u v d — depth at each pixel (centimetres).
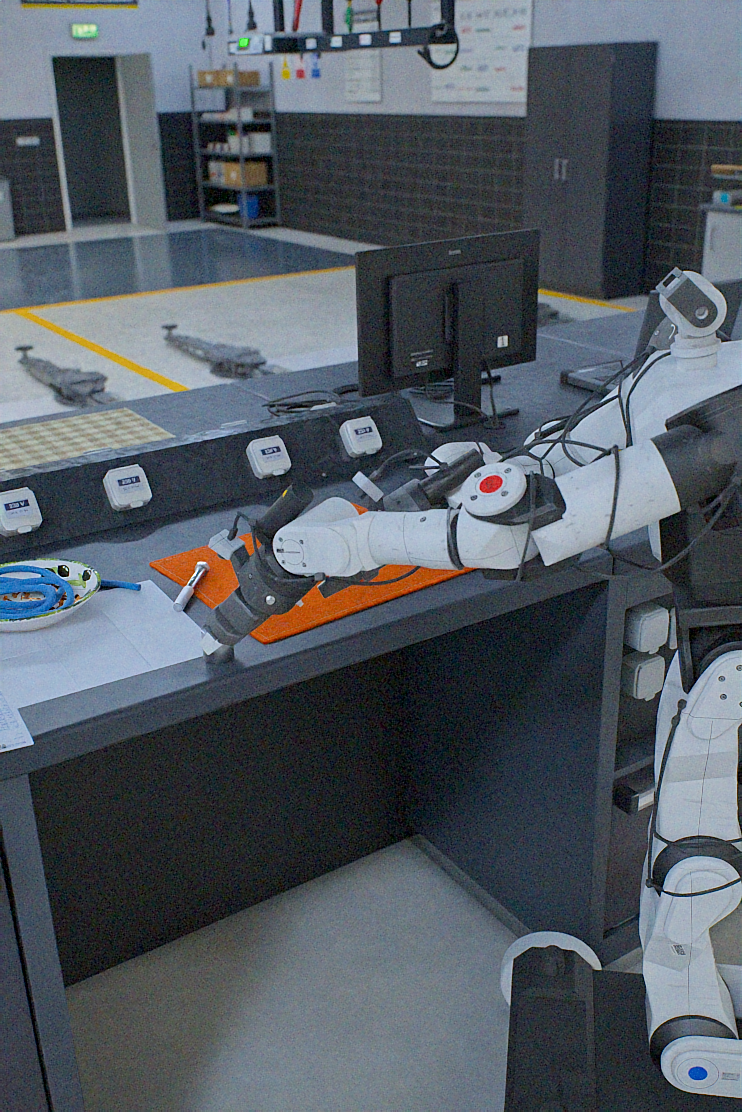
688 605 154.2
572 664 209.4
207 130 1514.9
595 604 199.9
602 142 882.3
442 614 174.2
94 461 211.7
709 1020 180.4
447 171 1127.7
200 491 218.4
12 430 268.9
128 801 231.9
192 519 211.7
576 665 208.5
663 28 867.8
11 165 1392.0
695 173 873.4
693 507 141.4
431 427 262.9
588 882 221.1
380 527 136.4
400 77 1157.4
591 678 205.7
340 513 145.0
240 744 243.3
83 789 225.0
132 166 1468.5
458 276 258.2
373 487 157.2
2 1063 157.9
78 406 658.8
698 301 137.4
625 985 211.9
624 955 236.4
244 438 226.4
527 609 217.1
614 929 232.2
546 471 176.7
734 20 813.9
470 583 182.0
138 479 210.4
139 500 209.3
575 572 188.0
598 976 214.1
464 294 256.2
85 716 146.8
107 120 1610.4
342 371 314.9
